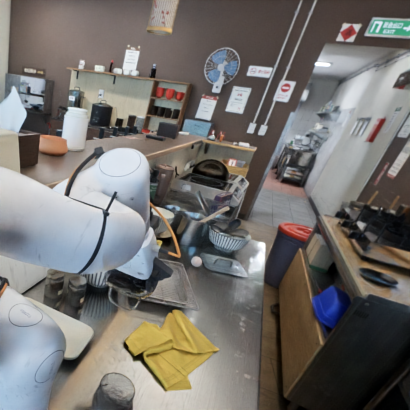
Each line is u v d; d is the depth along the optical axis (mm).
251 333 979
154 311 1009
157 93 4593
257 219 4878
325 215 2395
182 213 1542
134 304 1028
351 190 4315
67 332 854
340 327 1403
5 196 263
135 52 4718
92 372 756
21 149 1029
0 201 258
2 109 1058
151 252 521
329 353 1462
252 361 868
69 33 5113
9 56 5802
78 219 296
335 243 1896
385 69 5046
